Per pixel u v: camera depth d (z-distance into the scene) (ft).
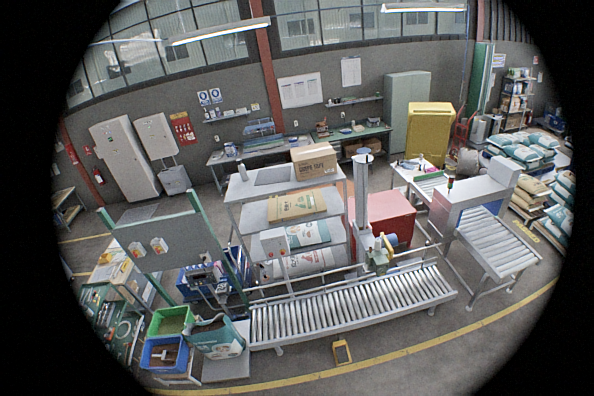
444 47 15.698
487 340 6.548
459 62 16.434
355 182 6.757
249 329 7.827
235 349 6.728
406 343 7.080
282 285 9.662
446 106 13.564
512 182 7.269
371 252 6.671
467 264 9.164
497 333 6.634
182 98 14.693
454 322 7.334
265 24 8.397
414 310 7.289
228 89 14.962
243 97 15.395
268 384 6.556
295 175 7.794
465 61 16.100
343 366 6.791
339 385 6.339
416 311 7.936
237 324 8.023
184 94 14.592
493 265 6.438
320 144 7.922
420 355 6.683
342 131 16.052
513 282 7.319
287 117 16.607
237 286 7.972
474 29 15.349
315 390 6.297
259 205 9.022
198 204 6.057
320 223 9.580
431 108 13.540
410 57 15.766
